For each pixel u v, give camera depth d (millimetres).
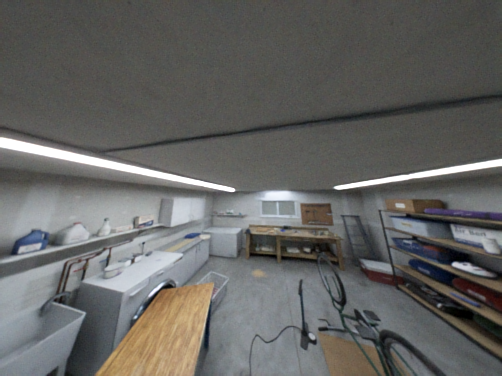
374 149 548
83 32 158
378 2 135
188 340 751
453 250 1440
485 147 533
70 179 1127
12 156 612
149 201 1846
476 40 168
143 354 685
